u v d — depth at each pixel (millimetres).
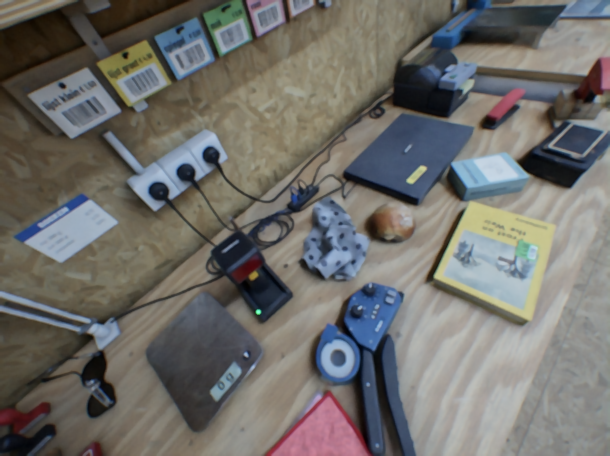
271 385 456
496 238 503
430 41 1032
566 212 536
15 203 422
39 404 508
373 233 594
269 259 630
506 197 591
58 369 569
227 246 414
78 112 408
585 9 886
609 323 1016
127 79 432
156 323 587
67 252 504
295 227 676
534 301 421
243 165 714
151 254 637
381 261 560
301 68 706
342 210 642
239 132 659
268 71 639
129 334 585
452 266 488
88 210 497
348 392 424
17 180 411
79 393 524
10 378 534
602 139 548
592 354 970
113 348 571
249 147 701
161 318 592
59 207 464
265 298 546
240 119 644
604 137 550
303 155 872
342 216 607
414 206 633
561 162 548
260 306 537
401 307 490
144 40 436
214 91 568
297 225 679
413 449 342
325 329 456
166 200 538
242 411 441
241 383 456
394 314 460
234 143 663
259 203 767
